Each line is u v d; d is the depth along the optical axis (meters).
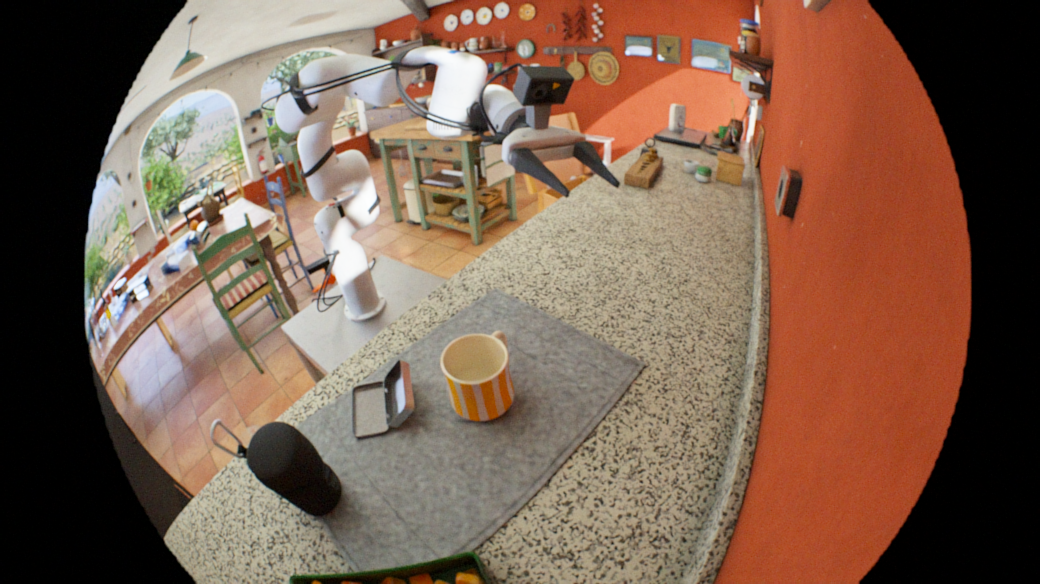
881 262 0.152
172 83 1.694
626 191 1.102
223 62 2.466
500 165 2.500
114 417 0.270
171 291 1.124
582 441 0.419
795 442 0.222
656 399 0.466
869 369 0.140
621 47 2.961
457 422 0.448
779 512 0.181
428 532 0.319
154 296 1.033
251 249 1.426
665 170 1.303
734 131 1.794
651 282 0.693
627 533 0.314
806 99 0.422
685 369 0.505
